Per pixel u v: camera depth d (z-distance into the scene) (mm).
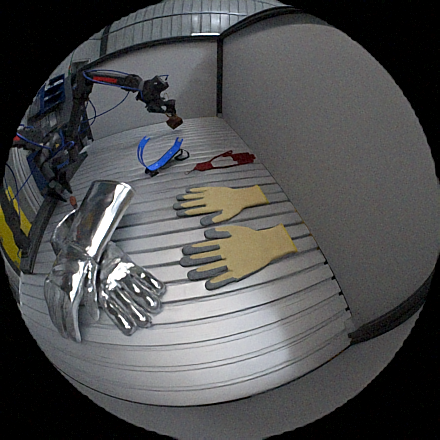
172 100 575
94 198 304
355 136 197
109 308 228
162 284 277
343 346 196
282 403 102
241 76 551
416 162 90
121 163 597
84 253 243
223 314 264
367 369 65
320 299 271
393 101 87
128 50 497
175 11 1626
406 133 92
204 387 180
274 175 514
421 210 96
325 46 147
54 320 167
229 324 251
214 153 622
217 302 278
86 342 198
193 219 404
